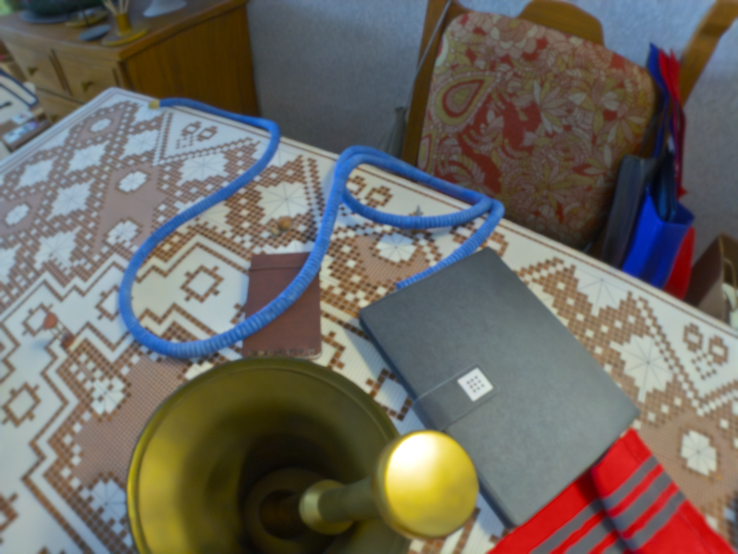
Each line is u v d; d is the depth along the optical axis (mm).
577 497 274
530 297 373
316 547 239
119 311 372
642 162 552
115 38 697
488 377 318
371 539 159
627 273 619
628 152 582
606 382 318
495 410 304
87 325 359
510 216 763
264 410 204
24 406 297
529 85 594
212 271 408
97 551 233
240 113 1139
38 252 416
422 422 311
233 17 923
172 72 850
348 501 136
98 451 282
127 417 305
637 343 366
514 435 291
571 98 571
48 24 867
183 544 153
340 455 197
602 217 686
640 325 381
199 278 401
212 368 200
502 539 257
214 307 380
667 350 361
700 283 603
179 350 330
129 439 294
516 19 563
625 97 527
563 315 387
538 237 447
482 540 259
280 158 524
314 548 238
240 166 518
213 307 380
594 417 299
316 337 352
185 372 337
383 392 334
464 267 393
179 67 861
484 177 740
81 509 251
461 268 393
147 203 472
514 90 612
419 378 321
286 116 1197
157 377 332
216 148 544
